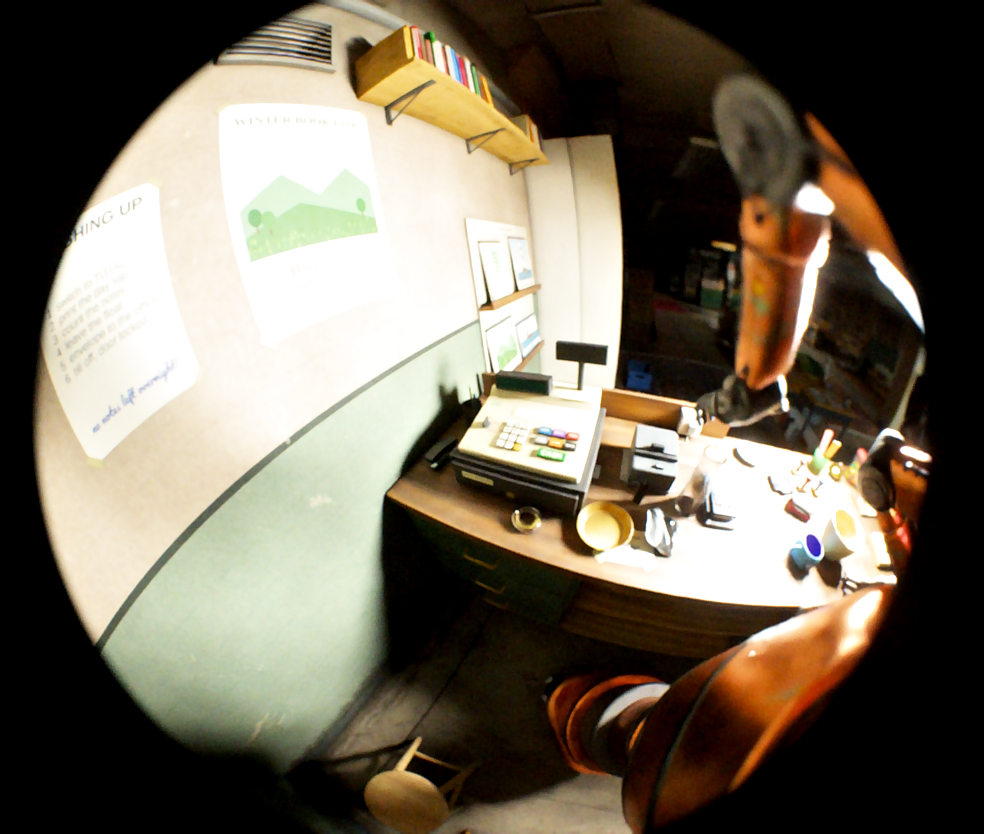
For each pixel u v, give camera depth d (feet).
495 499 2.385
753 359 0.576
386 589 2.802
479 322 3.677
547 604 2.641
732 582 1.164
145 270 0.440
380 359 2.291
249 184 0.783
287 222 1.157
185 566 0.811
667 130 3.994
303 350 1.601
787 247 0.233
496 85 2.293
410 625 3.377
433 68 0.809
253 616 1.234
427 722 2.162
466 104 1.442
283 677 1.320
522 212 4.259
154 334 0.621
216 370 1.050
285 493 1.615
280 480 1.572
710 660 0.579
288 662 1.430
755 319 0.491
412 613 3.390
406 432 2.796
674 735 0.283
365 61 0.650
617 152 5.455
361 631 2.411
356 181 1.461
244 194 0.793
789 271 0.278
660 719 0.440
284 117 0.652
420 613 3.600
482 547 2.369
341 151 1.202
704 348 12.067
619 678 1.608
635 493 2.147
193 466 0.958
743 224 0.341
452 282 2.961
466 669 2.972
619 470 2.419
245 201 0.826
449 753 1.692
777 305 0.372
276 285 1.273
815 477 1.428
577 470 1.975
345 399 2.033
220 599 1.004
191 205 0.523
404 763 1.173
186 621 0.676
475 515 2.261
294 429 1.647
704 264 24.758
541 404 2.570
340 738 1.659
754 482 1.794
